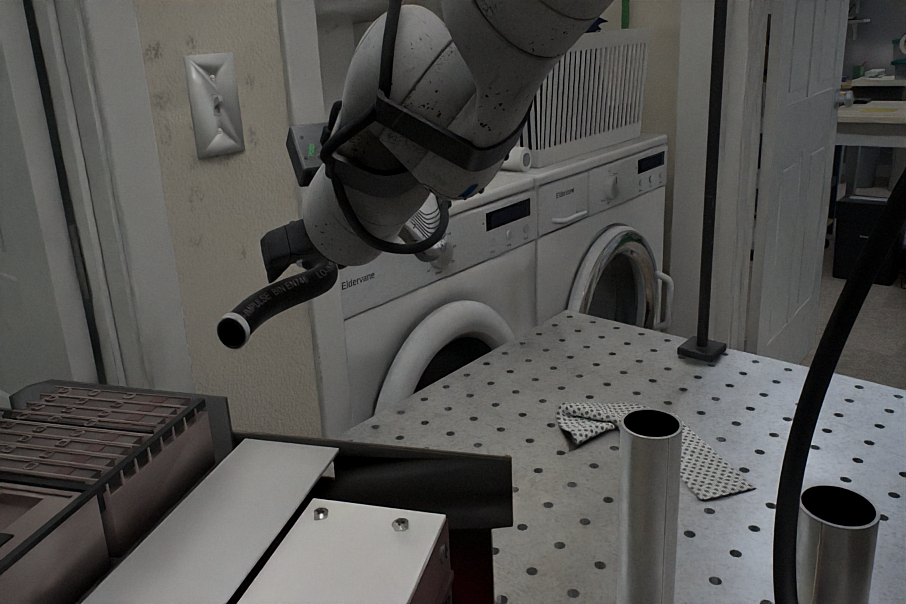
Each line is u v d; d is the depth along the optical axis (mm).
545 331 1354
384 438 1032
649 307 2176
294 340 1129
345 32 2169
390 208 490
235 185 1010
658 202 2196
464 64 411
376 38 403
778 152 2337
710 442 968
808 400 242
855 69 5964
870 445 938
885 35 5863
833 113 2810
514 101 377
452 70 406
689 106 2230
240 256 1034
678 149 2287
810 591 397
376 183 469
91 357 1026
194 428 275
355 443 287
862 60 6012
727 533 797
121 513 239
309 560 234
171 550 236
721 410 1044
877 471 885
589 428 994
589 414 1029
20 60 901
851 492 406
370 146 469
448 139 395
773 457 927
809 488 411
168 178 936
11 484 236
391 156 483
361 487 291
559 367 1209
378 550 237
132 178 885
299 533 247
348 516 254
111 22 839
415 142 406
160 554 234
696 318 2386
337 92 2182
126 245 896
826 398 1057
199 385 1017
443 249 595
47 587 210
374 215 497
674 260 2388
